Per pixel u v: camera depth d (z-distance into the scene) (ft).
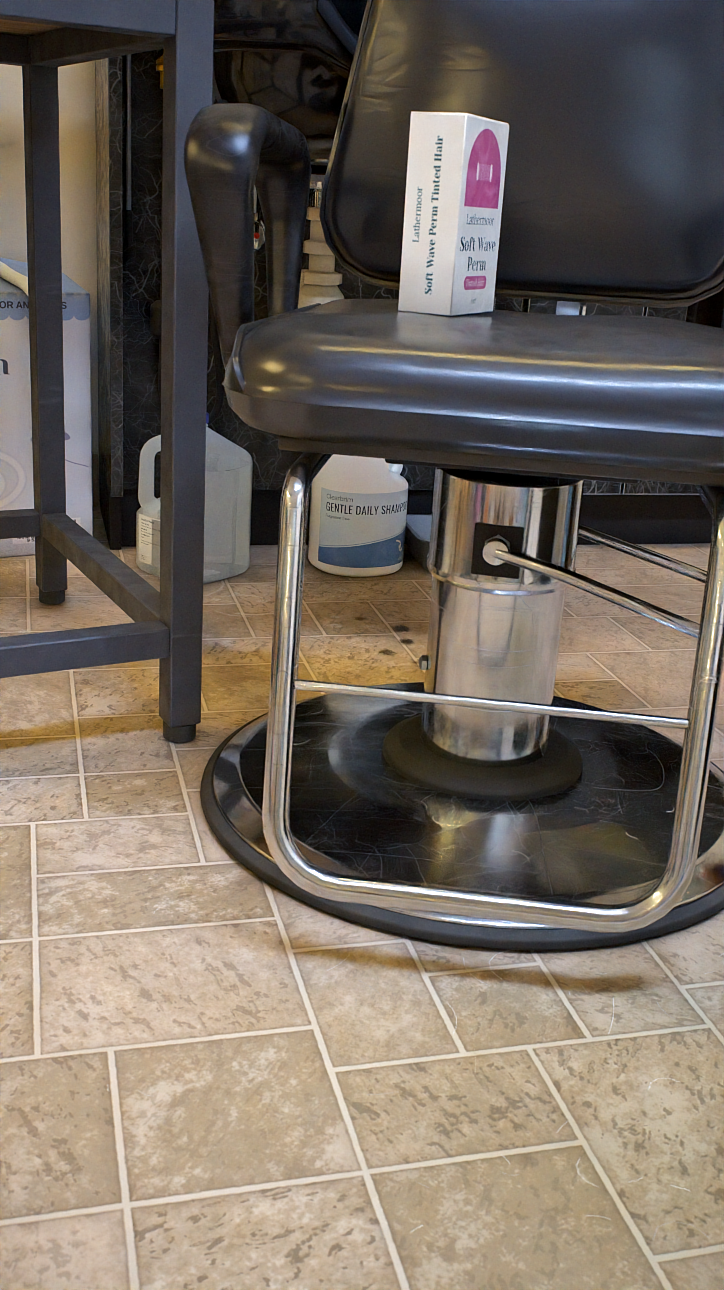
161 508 4.437
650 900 3.198
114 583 5.029
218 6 4.931
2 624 5.769
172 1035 3.074
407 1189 2.644
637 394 3.138
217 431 6.970
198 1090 2.894
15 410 6.539
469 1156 2.746
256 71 5.079
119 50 4.415
